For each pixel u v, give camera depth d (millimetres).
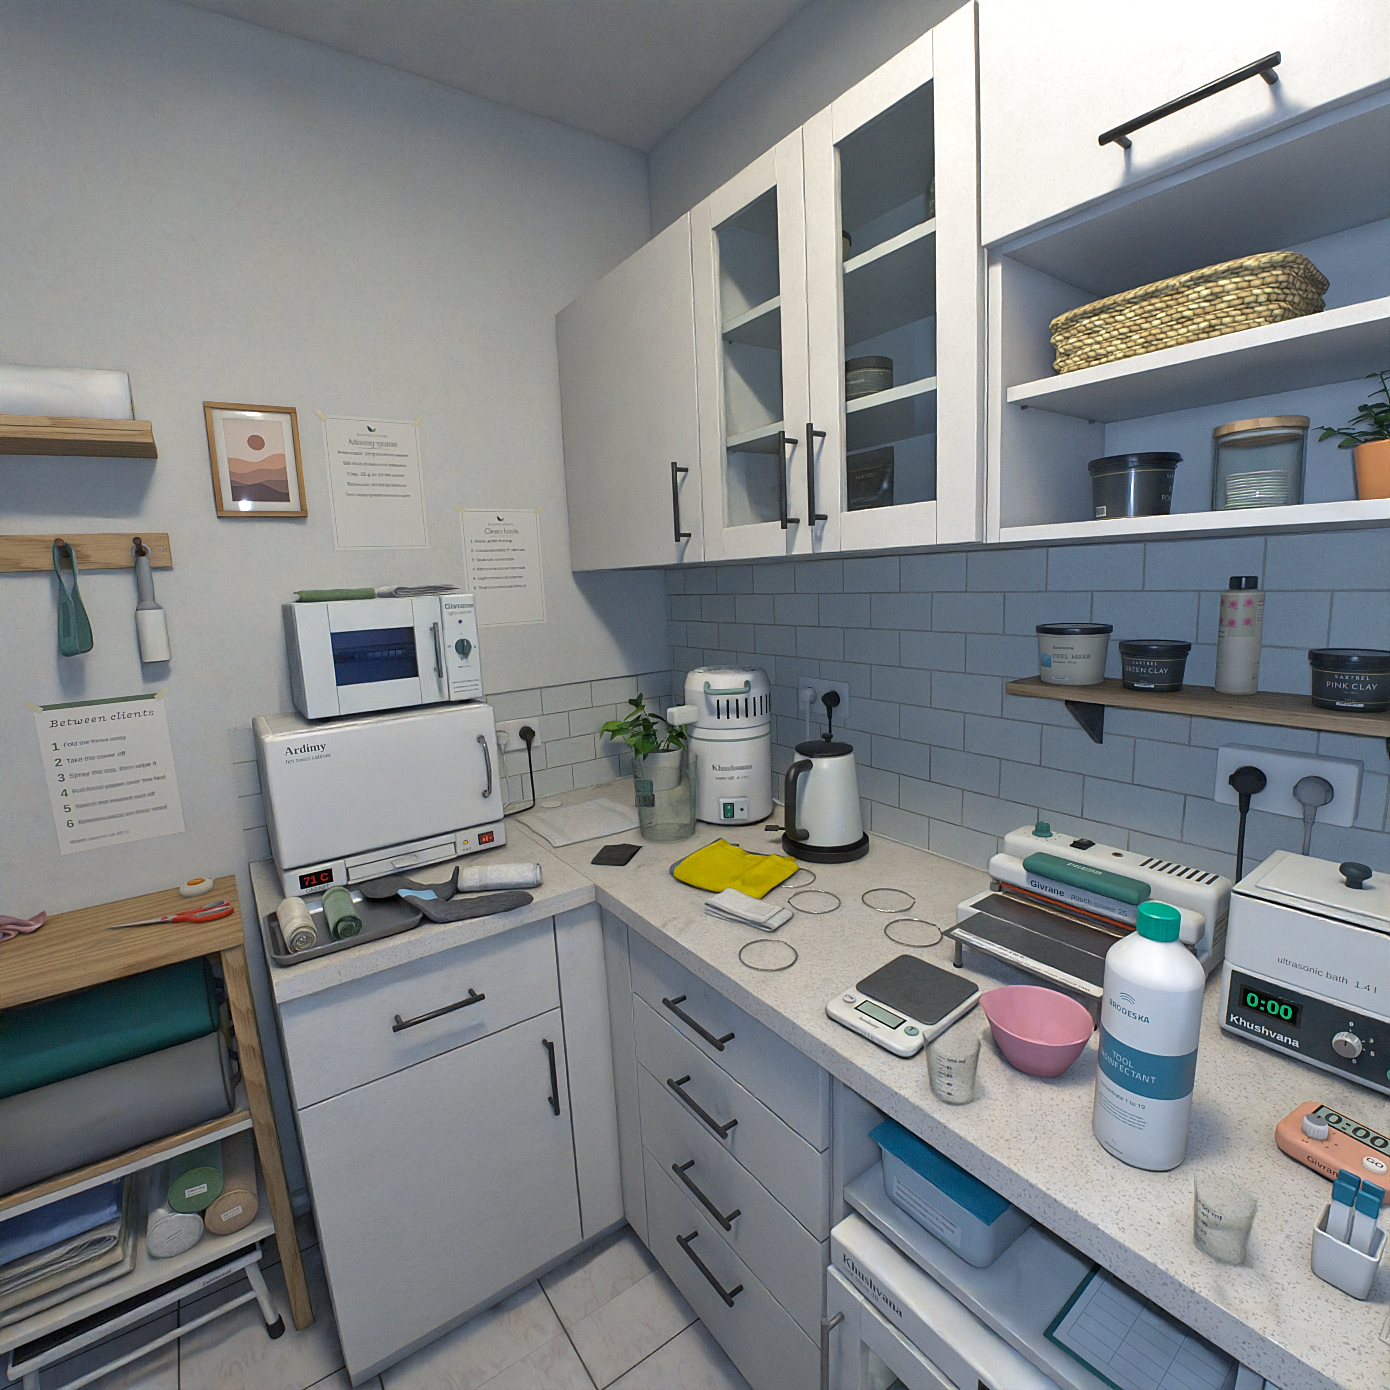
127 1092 1169
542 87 1608
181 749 1427
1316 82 572
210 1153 1309
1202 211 741
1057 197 764
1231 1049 791
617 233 1871
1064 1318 728
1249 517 678
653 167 1880
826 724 1608
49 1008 1187
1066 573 1120
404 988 1171
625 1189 1472
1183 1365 670
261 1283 1333
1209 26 626
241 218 1386
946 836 1375
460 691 1490
